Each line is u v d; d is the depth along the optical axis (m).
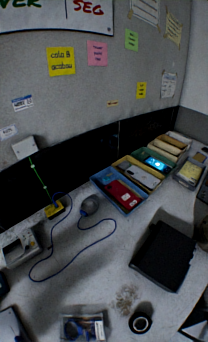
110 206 0.453
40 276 0.272
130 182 0.503
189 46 0.489
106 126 0.455
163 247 0.288
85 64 0.277
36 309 0.200
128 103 0.469
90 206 0.456
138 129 0.604
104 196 0.488
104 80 0.344
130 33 0.277
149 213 0.422
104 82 0.348
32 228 0.386
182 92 0.730
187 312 0.175
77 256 0.324
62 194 0.491
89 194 0.497
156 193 0.485
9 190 0.323
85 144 0.436
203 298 0.591
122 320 0.189
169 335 0.140
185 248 0.275
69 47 0.222
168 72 0.517
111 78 0.354
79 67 0.273
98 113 0.406
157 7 0.236
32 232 0.348
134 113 0.527
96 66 0.299
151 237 0.313
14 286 0.237
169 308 0.195
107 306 0.219
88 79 0.311
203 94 0.618
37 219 0.414
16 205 0.364
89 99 0.353
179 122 0.879
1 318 0.151
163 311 0.193
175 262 0.253
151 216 0.412
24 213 0.404
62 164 0.416
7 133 0.251
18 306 0.196
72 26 0.184
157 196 0.474
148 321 0.171
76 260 0.315
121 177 0.540
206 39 0.382
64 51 0.222
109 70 0.331
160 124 0.739
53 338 0.147
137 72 0.401
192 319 0.426
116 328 0.174
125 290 0.249
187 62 0.572
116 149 0.572
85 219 0.417
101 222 0.407
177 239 0.298
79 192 0.506
